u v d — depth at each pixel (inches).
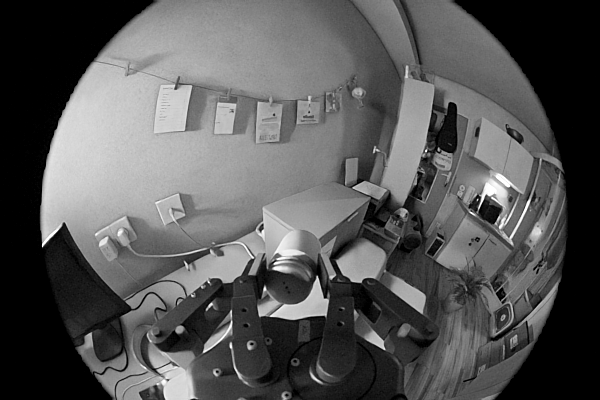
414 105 27.82
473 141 36.53
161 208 12.18
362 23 14.21
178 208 14.01
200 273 16.16
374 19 12.27
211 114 12.24
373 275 14.60
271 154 21.67
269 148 20.84
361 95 26.20
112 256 6.76
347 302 2.47
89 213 4.12
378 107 41.68
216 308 2.92
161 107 7.39
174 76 6.44
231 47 8.19
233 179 18.87
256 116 16.53
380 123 49.09
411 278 51.49
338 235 15.55
